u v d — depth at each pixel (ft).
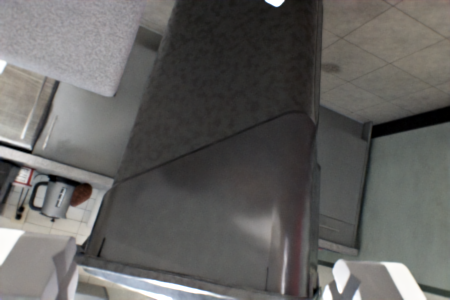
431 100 6.728
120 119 6.107
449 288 5.676
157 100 3.565
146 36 6.715
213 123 3.310
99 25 2.306
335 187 7.620
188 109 3.434
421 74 6.005
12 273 0.210
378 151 8.062
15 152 5.325
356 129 8.343
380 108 7.557
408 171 7.131
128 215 3.141
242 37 3.581
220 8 3.791
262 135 3.095
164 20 6.392
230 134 3.225
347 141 7.920
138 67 6.354
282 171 2.939
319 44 4.335
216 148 3.161
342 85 7.026
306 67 3.370
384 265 0.266
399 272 0.261
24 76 5.516
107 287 7.400
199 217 2.971
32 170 5.932
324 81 7.053
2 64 5.422
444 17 4.658
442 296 5.735
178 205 3.057
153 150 3.367
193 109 3.420
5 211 6.880
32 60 2.191
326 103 7.977
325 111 8.072
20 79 5.489
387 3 4.672
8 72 5.440
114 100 6.113
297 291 2.674
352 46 5.742
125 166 3.389
